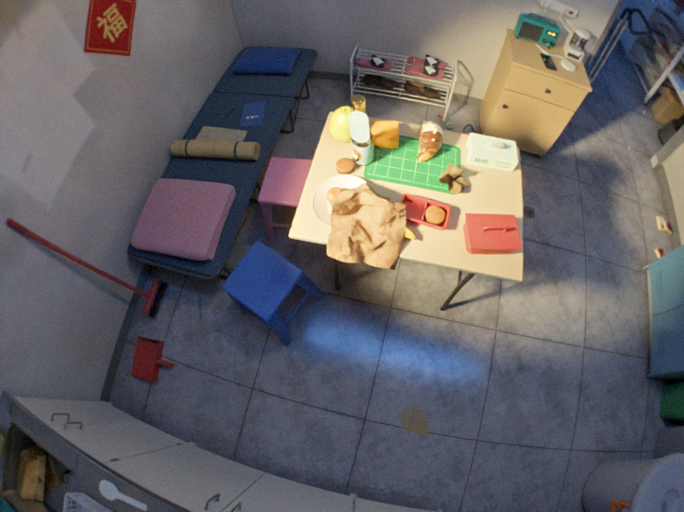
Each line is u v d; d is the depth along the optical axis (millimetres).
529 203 1961
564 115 1647
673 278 1436
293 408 1606
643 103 2355
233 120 1885
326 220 1129
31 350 1064
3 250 879
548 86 1512
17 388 977
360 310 1771
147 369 1685
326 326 1748
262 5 1838
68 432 922
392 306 1771
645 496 860
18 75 733
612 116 2261
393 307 1769
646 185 2003
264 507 1003
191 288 1849
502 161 1160
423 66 1955
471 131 2176
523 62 1460
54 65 873
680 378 1389
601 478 1233
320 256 1886
